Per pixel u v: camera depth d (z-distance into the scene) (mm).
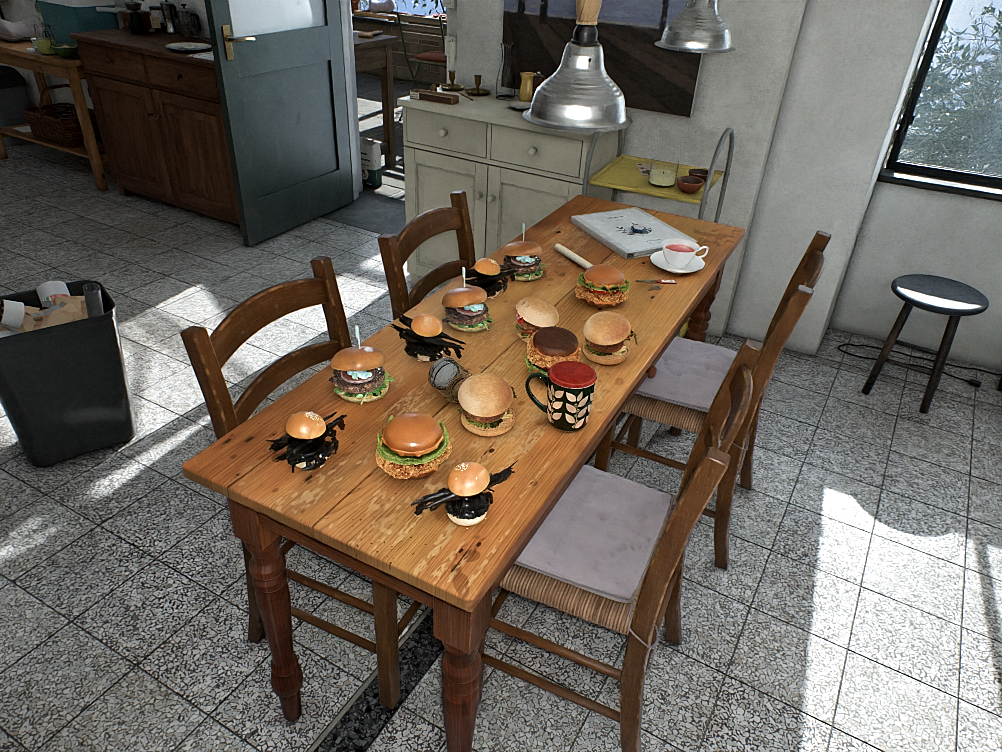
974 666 1920
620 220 2306
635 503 1626
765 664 1891
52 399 2305
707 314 2425
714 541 2125
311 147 4182
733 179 3005
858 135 2775
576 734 1708
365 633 1915
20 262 3694
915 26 2549
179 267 3730
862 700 1819
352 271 3783
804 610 2043
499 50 3274
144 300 3415
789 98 2836
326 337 3200
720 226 2350
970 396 3013
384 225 4340
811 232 3010
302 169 4170
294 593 2016
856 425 2805
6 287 3462
